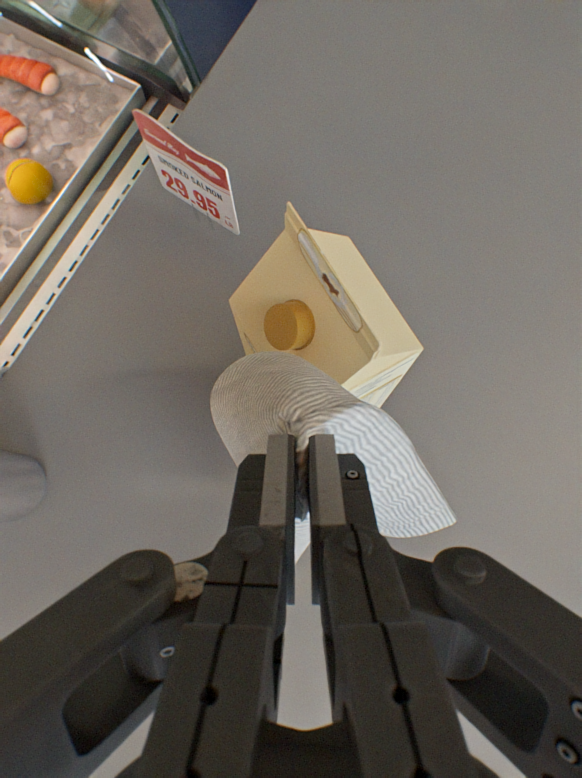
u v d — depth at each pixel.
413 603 0.084
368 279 0.249
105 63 0.834
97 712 0.083
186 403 0.455
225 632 0.068
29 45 0.866
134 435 0.448
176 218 0.500
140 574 0.082
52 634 0.074
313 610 0.414
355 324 0.200
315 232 0.236
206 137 0.523
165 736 0.056
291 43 0.552
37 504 0.425
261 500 0.109
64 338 0.470
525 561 0.423
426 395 0.457
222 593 0.080
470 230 0.497
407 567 0.091
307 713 0.396
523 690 0.085
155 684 0.087
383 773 0.053
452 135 0.523
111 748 0.081
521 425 0.450
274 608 0.078
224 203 0.429
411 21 0.559
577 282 0.483
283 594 0.092
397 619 0.075
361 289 0.236
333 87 0.538
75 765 0.075
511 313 0.476
